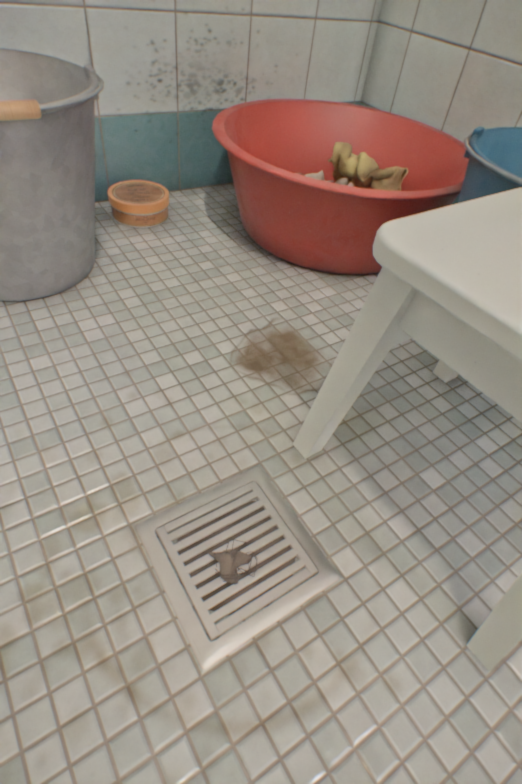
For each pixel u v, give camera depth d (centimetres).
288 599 40.7
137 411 54.0
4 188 53.1
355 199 66.9
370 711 35.5
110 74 77.6
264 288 75.3
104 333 63.1
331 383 44.8
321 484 49.7
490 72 82.6
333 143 100.2
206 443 51.9
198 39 81.5
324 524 46.4
